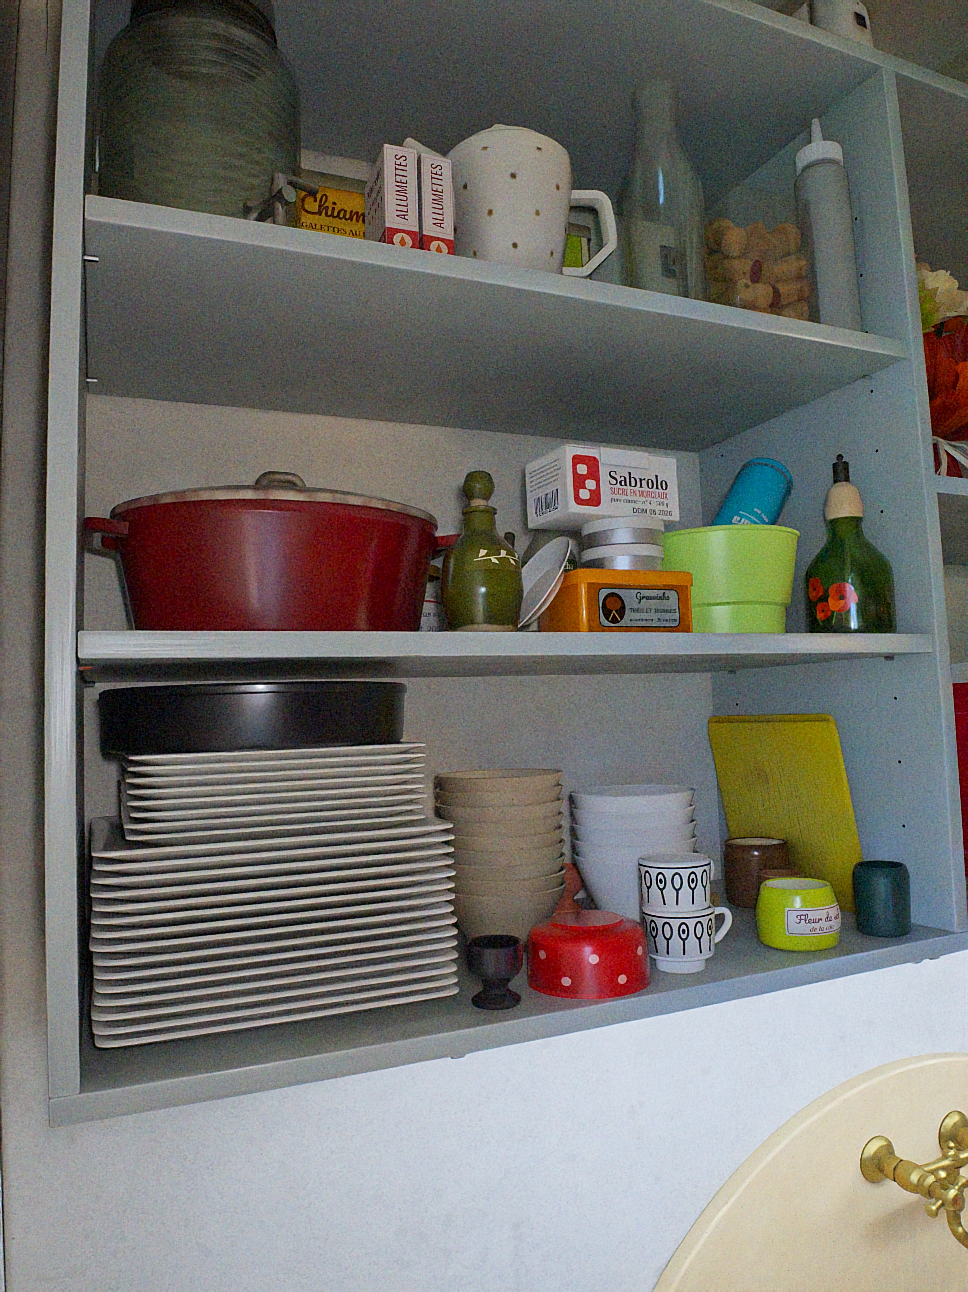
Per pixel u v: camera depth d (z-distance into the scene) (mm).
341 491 720
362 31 847
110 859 620
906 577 894
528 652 690
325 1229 931
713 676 1178
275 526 686
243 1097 912
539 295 732
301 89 926
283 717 637
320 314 752
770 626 824
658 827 871
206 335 783
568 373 906
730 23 850
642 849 863
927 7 1332
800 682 1031
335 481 1011
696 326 802
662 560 815
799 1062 1191
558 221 794
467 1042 638
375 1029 644
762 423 1090
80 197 586
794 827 999
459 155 786
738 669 1117
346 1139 949
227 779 634
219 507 678
